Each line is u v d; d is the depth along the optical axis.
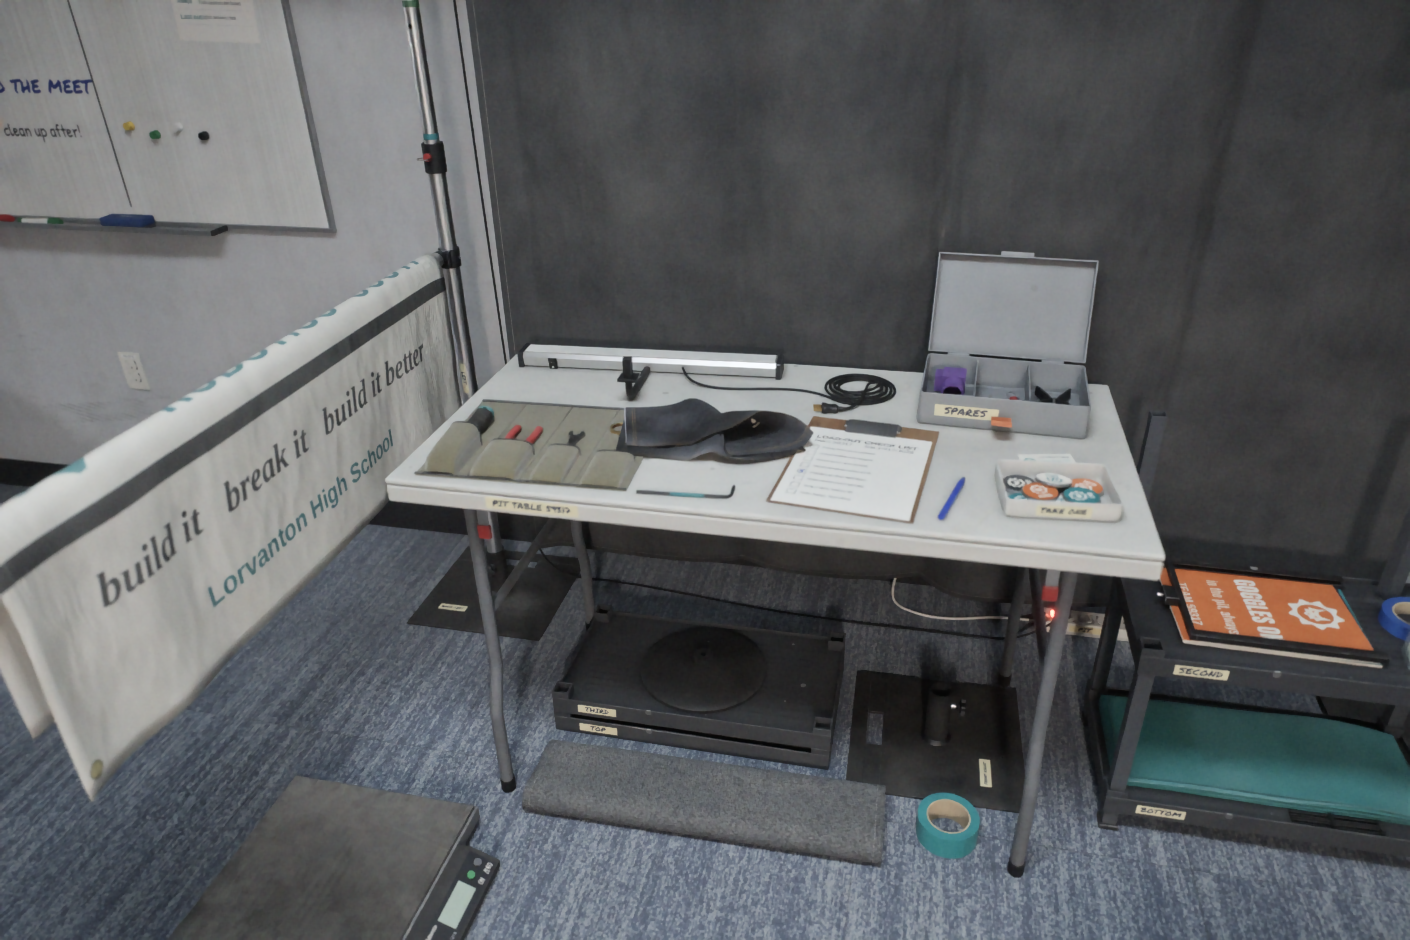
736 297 2.061
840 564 2.300
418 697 2.218
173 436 1.355
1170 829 1.849
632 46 1.825
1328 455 1.913
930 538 1.434
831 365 2.050
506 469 1.583
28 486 3.137
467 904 1.697
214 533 1.452
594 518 1.548
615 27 1.814
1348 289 1.753
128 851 1.854
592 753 1.990
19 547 1.131
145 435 1.315
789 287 1.989
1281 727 1.922
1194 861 1.784
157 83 2.348
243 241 2.522
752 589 2.560
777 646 2.220
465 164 2.286
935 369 1.884
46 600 1.175
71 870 1.818
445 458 1.596
